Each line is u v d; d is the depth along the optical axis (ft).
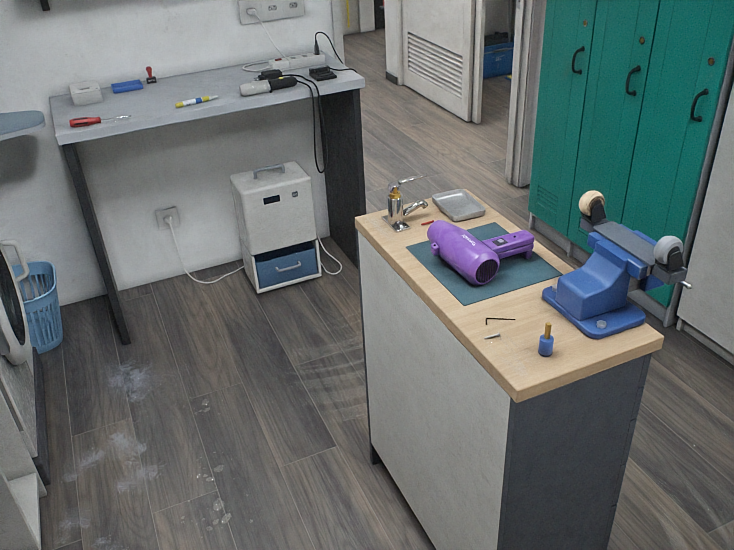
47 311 9.562
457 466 4.926
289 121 9.908
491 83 17.142
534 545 4.721
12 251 9.207
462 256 4.610
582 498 4.674
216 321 9.356
